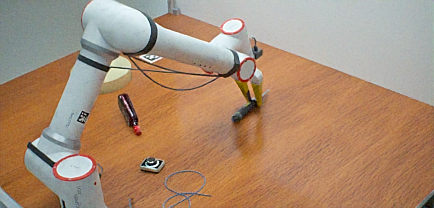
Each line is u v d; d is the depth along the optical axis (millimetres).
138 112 2253
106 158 2021
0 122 2251
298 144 2024
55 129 1701
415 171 1861
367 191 1799
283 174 1895
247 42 2025
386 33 2193
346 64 2389
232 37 1985
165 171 1944
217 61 1807
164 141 2086
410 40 2130
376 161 1919
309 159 1951
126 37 1610
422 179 1826
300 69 2457
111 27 1626
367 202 1757
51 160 1659
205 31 2814
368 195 1783
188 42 1713
